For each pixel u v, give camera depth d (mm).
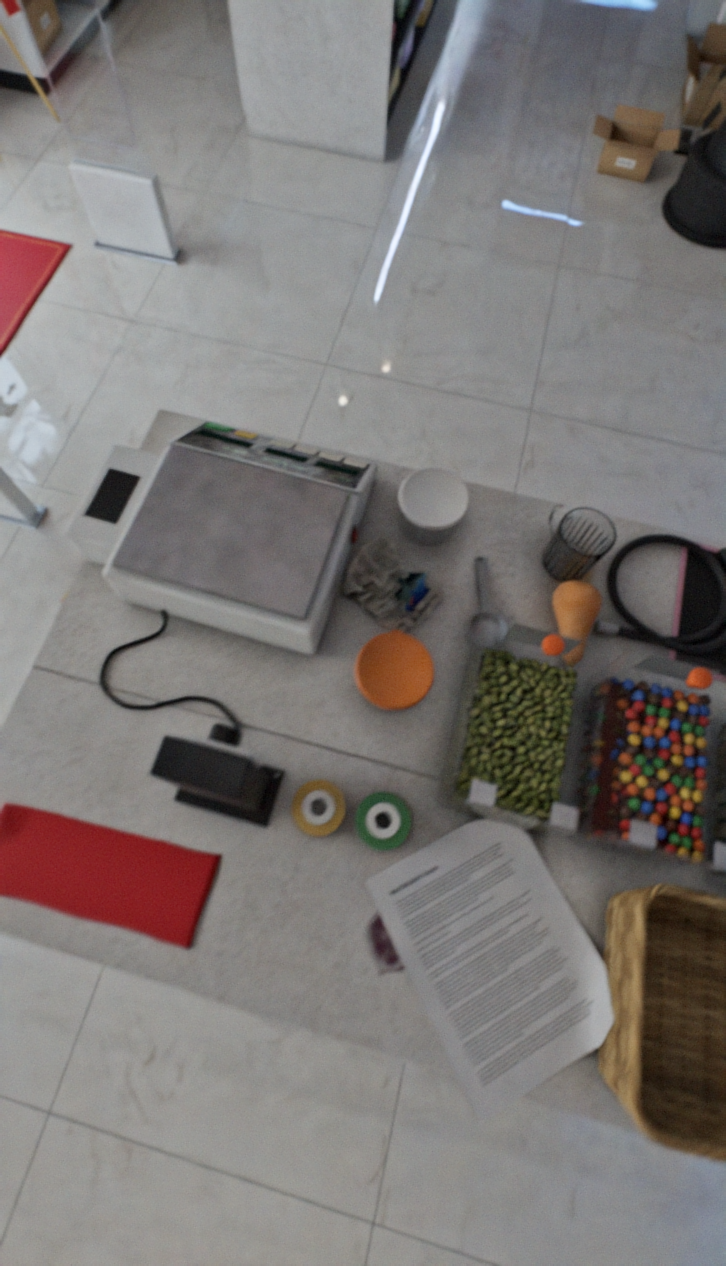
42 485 1947
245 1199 1285
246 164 2572
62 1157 1306
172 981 669
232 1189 1291
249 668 806
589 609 783
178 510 771
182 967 674
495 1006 665
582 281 2347
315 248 2386
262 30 2277
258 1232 1265
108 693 784
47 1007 1409
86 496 803
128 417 2056
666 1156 1327
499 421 2081
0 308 2225
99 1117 1333
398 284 2321
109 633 821
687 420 2099
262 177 2542
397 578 841
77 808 735
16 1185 1286
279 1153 1316
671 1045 649
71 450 2001
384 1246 1261
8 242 2357
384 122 2448
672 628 840
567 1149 1328
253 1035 1396
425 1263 1252
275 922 693
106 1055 1376
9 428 2029
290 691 796
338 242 2402
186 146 2609
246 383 2122
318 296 2288
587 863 723
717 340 2244
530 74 2863
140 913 691
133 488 809
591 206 2514
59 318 2220
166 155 2584
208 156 2587
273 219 2445
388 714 787
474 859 722
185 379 2124
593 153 2647
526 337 2231
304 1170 1305
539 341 2224
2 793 740
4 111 2676
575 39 2983
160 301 2262
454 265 2366
